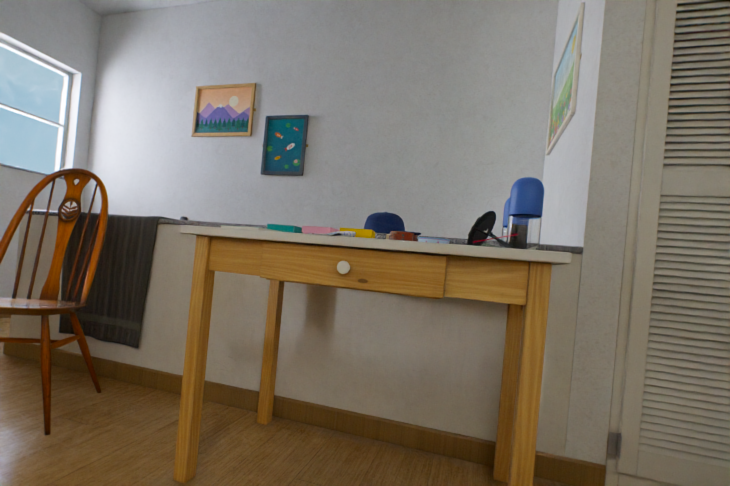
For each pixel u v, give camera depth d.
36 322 2.042
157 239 1.826
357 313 1.524
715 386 1.165
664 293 1.216
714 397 1.171
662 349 1.209
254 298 1.662
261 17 2.976
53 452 1.194
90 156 3.449
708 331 1.175
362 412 1.505
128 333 1.833
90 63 3.408
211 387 1.697
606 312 1.273
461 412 1.397
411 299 1.464
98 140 3.428
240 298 1.683
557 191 1.848
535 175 2.367
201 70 3.125
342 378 1.534
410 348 1.459
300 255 1.007
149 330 1.822
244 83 2.981
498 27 2.459
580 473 1.270
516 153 2.403
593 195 1.296
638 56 1.270
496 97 2.449
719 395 1.162
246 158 2.974
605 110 1.294
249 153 2.968
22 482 1.038
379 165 2.660
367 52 2.713
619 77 1.285
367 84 2.705
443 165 2.532
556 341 1.314
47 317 1.322
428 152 2.564
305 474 1.198
